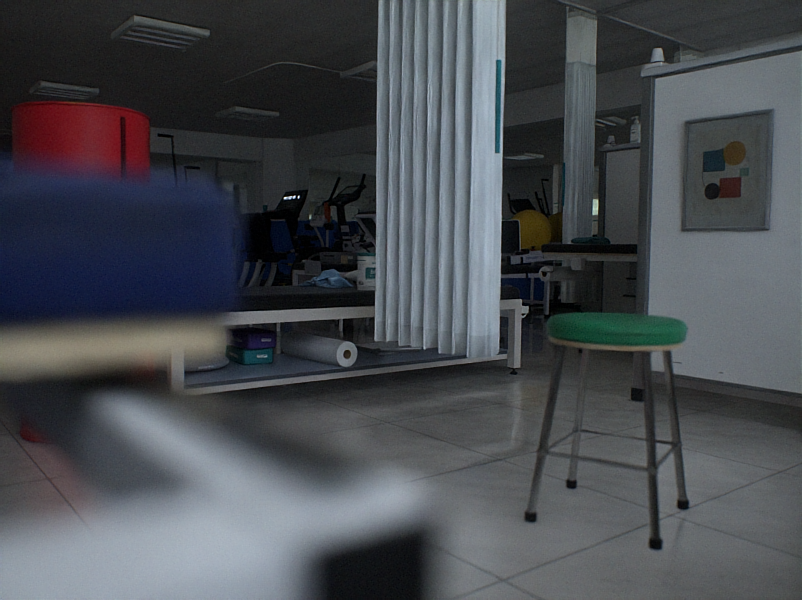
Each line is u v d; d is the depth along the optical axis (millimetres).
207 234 277
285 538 155
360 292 3222
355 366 3289
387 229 2874
